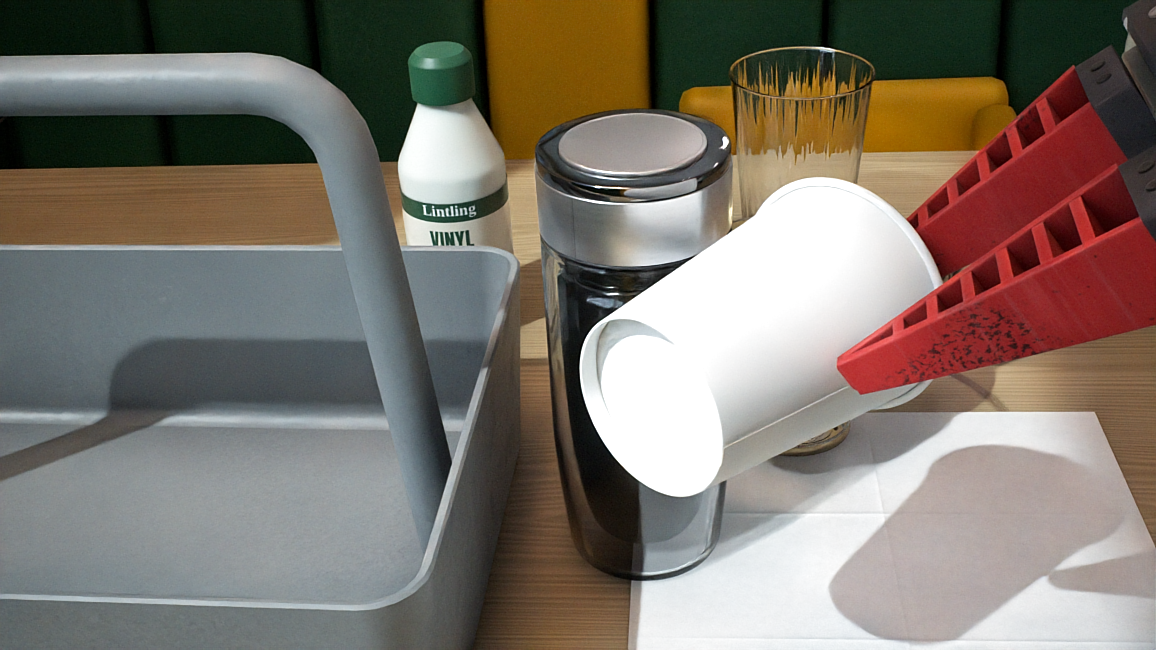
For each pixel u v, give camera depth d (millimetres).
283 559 558
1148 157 334
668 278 394
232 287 613
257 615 405
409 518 576
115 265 614
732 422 366
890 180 845
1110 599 518
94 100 438
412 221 677
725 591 533
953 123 1227
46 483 611
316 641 410
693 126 481
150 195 882
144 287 618
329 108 434
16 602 413
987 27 1279
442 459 507
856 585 532
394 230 463
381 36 1324
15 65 440
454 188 658
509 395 568
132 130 1379
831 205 412
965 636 506
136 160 1391
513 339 569
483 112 1361
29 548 572
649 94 1341
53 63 439
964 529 557
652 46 1380
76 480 612
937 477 588
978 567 537
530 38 1314
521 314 727
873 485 585
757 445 377
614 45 1311
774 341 375
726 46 1303
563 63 1321
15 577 557
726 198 468
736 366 367
